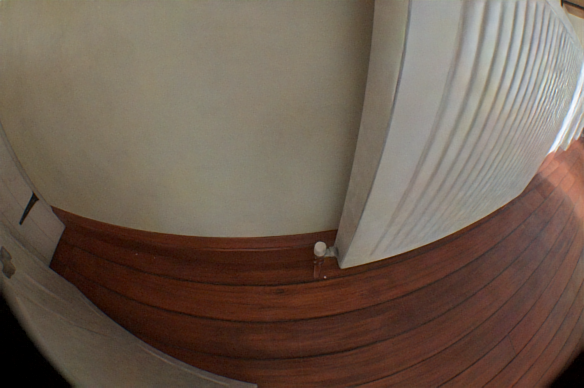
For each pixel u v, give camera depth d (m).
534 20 0.118
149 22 0.168
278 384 0.200
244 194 0.348
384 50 0.161
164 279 0.396
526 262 0.345
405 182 0.222
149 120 0.238
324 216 0.423
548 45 0.136
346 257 0.332
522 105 0.192
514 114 0.198
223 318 0.343
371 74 0.194
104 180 0.282
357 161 0.255
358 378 0.212
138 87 0.208
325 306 0.400
